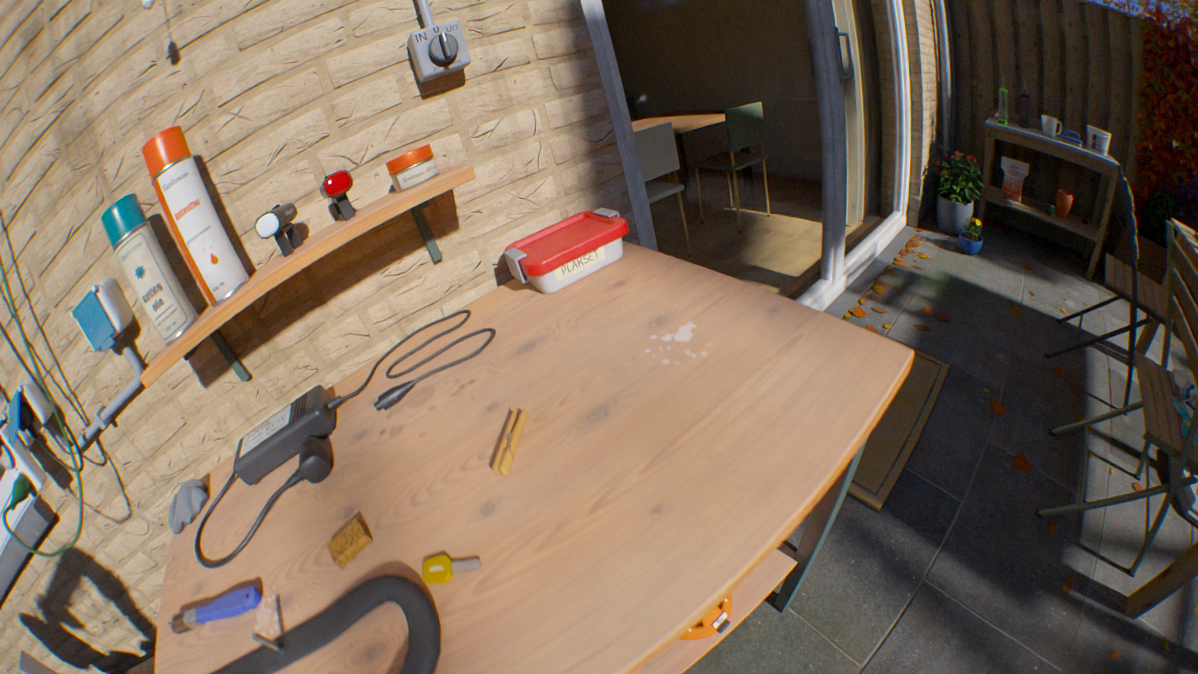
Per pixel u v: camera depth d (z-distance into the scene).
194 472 0.420
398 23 0.402
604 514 0.277
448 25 0.411
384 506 0.321
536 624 0.216
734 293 0.467
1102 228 1.016
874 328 1.525
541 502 0.297
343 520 0.313
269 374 0.479
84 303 0.204
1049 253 1.526
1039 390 0.953
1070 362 0.953
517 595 0.235
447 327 0.577
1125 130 0.697
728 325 0.420
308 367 0.520
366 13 0.367
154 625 0.347
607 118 0.664
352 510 0.322
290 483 0.339
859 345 0.343
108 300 0.240
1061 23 0.737
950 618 0.596
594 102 0.635
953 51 1.595
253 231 0.403
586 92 0.618
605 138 0.677
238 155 0.347
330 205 0.463
